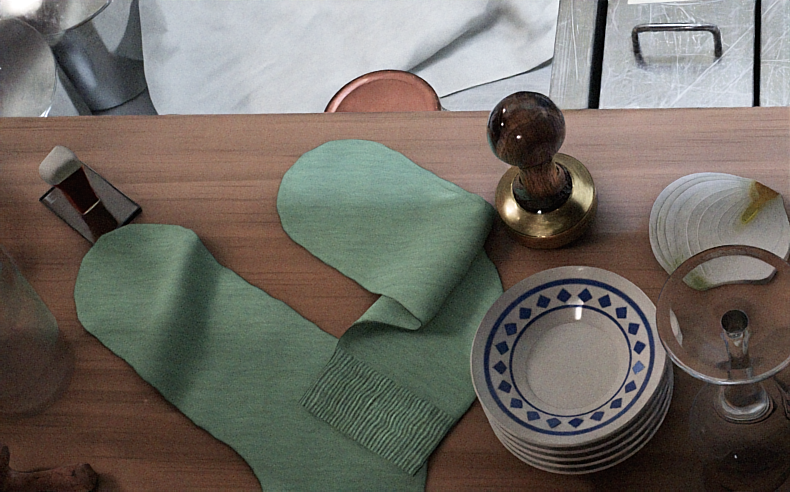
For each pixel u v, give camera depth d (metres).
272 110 1.244
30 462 0.823
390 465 0.799
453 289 0.850
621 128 0.911
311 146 0.926
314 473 0.801
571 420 0.753
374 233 0.883
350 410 0.817
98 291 0.878
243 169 0.921
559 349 0.785
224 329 0.856
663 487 0.781
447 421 0.810
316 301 0.864
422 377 0.827
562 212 0.860
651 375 0.759
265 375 0.836
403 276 0.852
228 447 0.817
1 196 0.928
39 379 0.852
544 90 1.246
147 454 0.819
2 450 0.793
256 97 1.255
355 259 0.874
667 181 0.887
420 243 0.869
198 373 0.841
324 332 0.850
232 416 0.824
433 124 0.927
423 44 1.256
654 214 0.868
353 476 0.796
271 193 0.909
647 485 0.782
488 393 0.761
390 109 1.071
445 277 0.847
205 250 0.879
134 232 0.898
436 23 1.263
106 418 0.834
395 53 1.254
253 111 1.250
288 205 0.900
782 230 0.853
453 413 0.813
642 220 0.873
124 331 0.861
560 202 0.860
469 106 1.245
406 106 1.071
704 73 1.043
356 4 1.315
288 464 0.805
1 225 0.915
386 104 1.073
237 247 0.890
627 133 0.909
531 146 0.804
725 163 0.890
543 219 0.858
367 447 0.804
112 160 0.935
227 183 0.917
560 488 0.786
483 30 1.282
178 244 0.882
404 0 1.312
